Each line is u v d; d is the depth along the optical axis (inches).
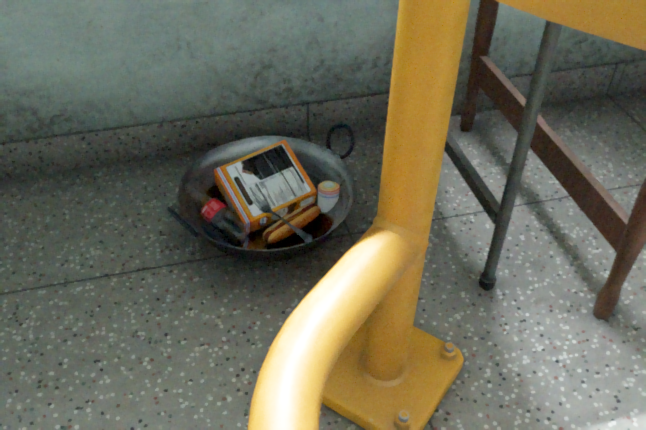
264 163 60.31
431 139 33.81
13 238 59.45
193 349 50.88
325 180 62.21
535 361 50.50
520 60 72.58
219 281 56.02
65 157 65.74
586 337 52.24
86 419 46.41
